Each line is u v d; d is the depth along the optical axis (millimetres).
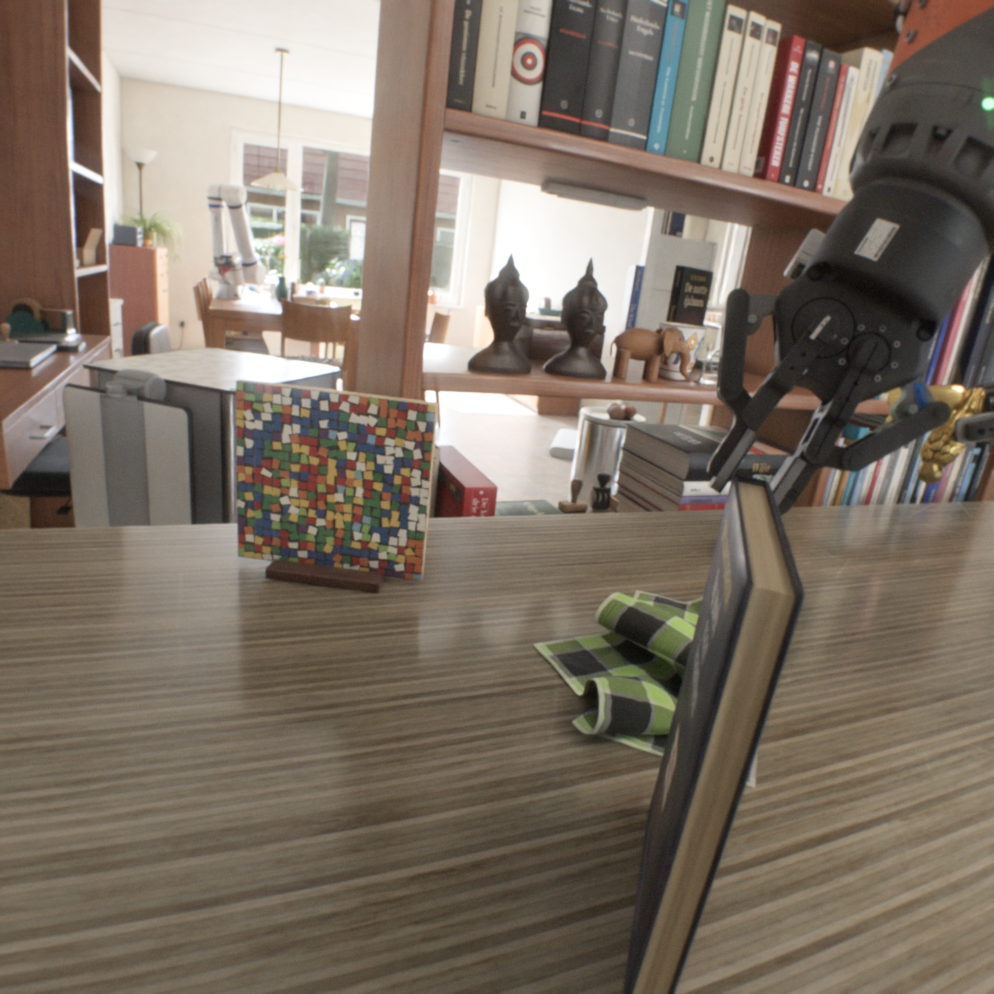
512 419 5576
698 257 5264
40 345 1961
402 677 540
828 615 741
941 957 341
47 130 2142
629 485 1278
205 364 1607
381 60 973
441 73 756
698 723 264
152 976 289
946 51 288
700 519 1014
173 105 6258
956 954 343
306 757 440
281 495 667
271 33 4439
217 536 753
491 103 797
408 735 474
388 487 658
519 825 406
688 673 361
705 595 362
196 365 1581
